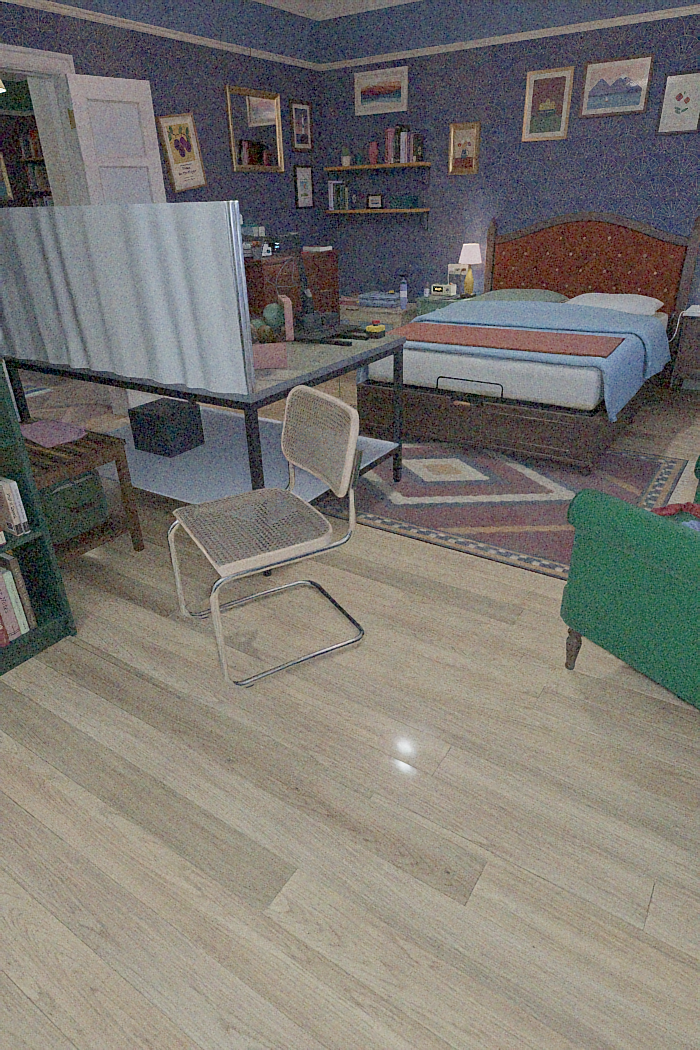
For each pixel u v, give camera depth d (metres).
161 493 2.848
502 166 5.010
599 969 1.271
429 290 5.413
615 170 4.608
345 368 2.745
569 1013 1.205
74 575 2.677
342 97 5.488
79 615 2.415
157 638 2.275
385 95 5.273
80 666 2.148
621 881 1.431
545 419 3.423
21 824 1.605
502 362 3.477
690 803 1.608
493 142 4.977
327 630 2.291
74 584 2.614
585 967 1.275
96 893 1.439
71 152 3.899
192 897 1.425
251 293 4.925
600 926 1.345
